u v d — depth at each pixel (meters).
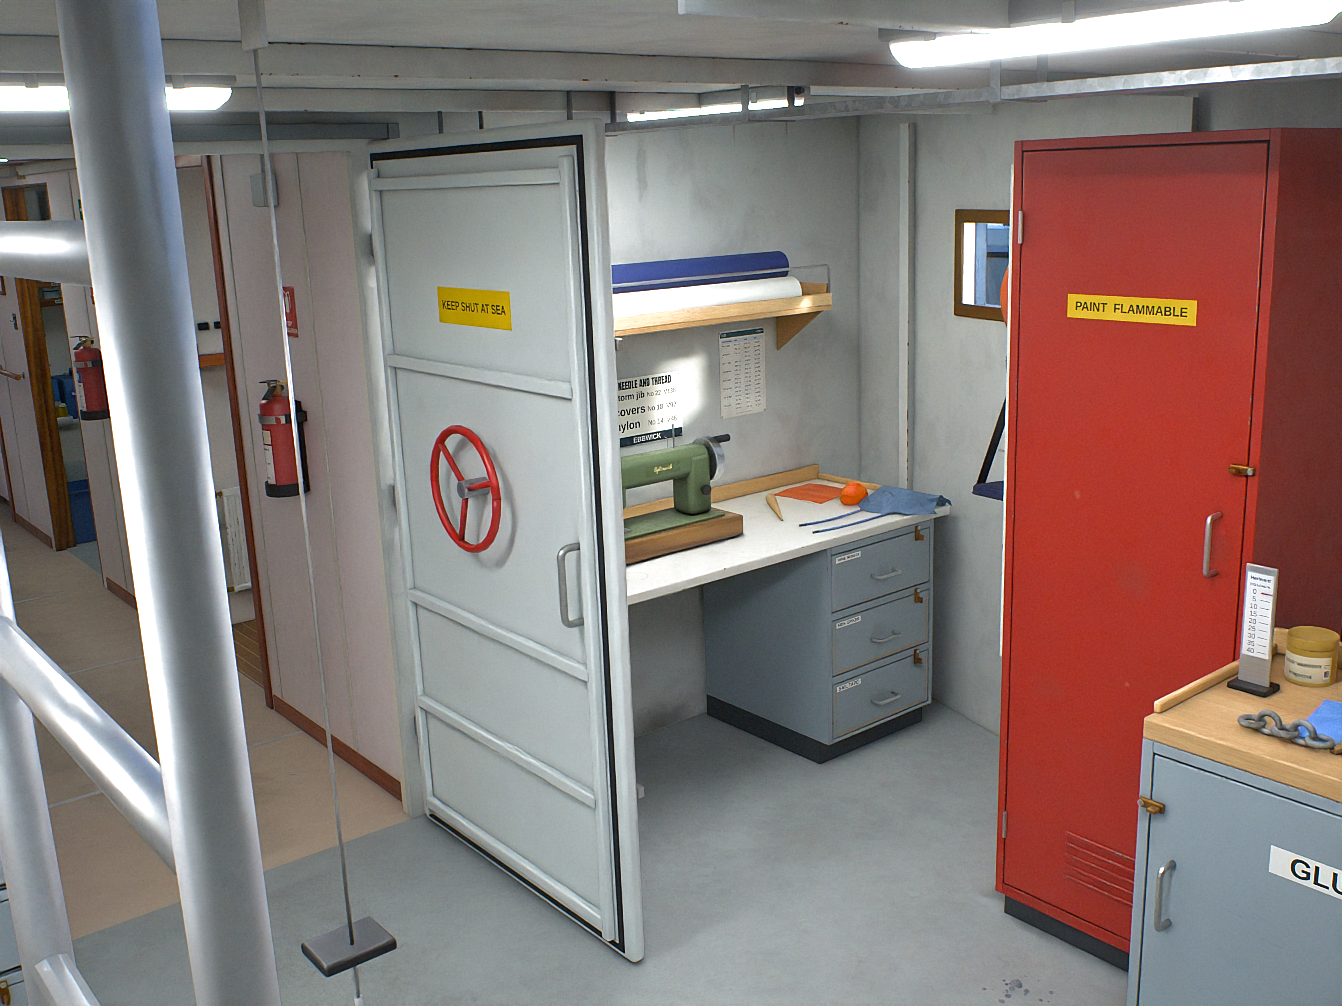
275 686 4.748
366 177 3.502
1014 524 3.023
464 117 3.657
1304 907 2.143
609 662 2.965
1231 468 2.549
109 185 0.468
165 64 1.715
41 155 2.987
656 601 4.407
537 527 3.092
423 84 2.641
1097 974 3.038
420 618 3.671
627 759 3.005
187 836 0.531
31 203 7.379
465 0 1.484
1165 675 2.775
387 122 3.514
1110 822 2.955
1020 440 2.960
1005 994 2.977
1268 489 2.569
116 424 0.494
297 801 4.062
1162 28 1.502
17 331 6.897
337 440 3.931
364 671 4.087
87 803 4.093
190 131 3.152
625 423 4.189
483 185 2.964
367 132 3.441
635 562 3.811
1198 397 2.602
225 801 0.532
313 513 4.177
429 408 3.405
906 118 4.370
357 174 3.484
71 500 7.160
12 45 1.596
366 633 4.022
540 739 3.265
